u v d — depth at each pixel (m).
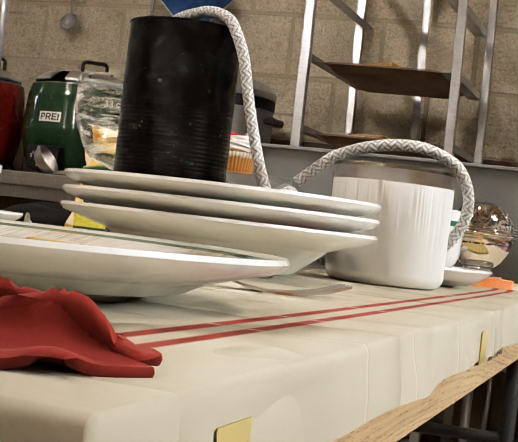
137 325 0.384
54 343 0.259
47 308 0.261
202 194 0.763
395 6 3.719
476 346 0.666
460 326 0.603
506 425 1.780
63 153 3.575
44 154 3.499
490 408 3.535
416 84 3.258
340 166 0.970
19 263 0.382
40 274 0.399
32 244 0.370
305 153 1.666
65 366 0.256
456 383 0.864
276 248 0.796
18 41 4.138
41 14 4.113
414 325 0.527
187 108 1.003
